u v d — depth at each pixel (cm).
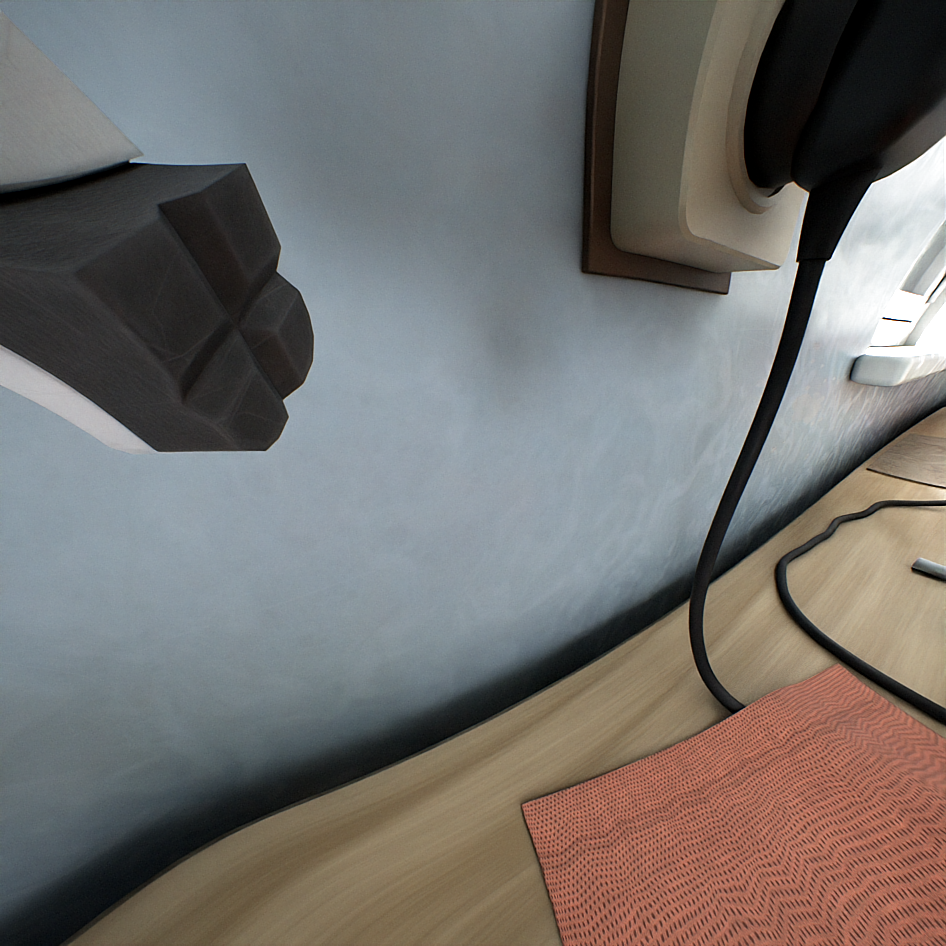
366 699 13.4
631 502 16.3
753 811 9.9
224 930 8.2
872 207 17.2
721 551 26.1
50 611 6.8
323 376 8.0
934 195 20.3
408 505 10.6
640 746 12.7
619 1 6.8
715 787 10.7
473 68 6.4
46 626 6.8
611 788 11.2
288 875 9.0
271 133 5.4
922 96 5.4
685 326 13.2
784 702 12.5
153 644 8.3
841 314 21.2
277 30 5.0
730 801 10.2
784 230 9.5
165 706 9.2
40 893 9.9
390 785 11.8
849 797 9.7
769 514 29.4
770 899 8.2
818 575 20.8
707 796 10.5
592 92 7.4
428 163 6.9
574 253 9.6
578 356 11.3
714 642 17.1
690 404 15.5
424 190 7.1
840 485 33.2
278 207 6.0
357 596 11.1
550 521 14.0
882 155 6.0
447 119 6.6
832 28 5.8
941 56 5.3
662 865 8.9
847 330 23.1
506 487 12.2
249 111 5.2
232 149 5.3
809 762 10.6
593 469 14.0
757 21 6.1
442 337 8.9
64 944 8.6
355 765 15.2
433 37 5.9
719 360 15.3
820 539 23.8
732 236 8.4
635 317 11.7
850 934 8.0
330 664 11.7
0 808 8.2
